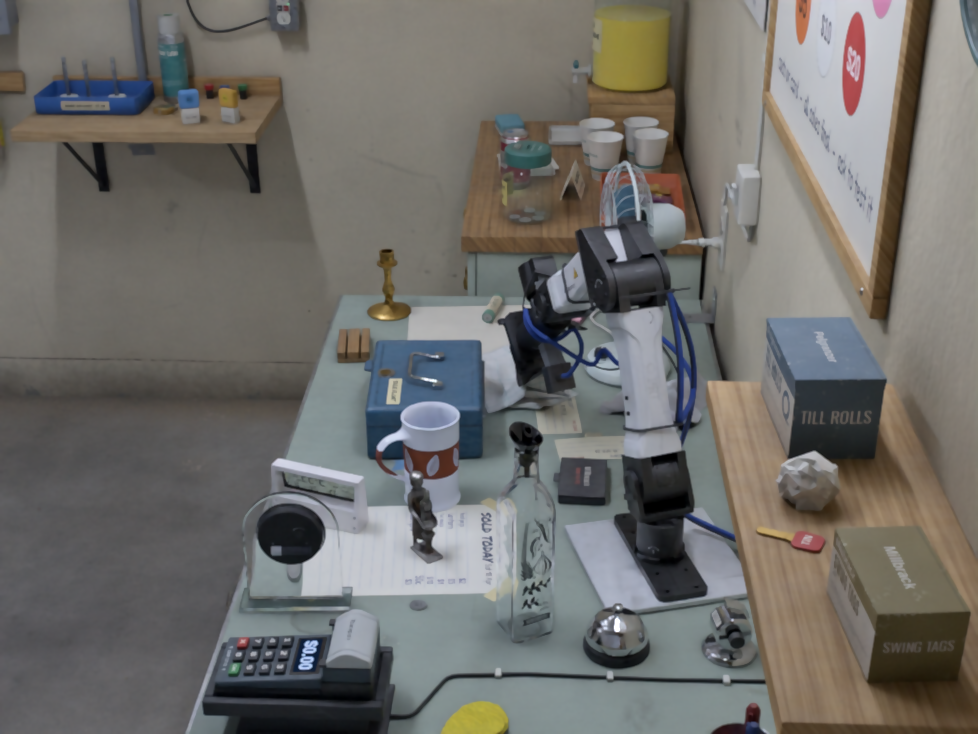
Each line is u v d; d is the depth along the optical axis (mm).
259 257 3669
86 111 3287
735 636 1620
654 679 1613
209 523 3295
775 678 864
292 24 3327
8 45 3435
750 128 2122
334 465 2069
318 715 1493
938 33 1104
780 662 878
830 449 1104
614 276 1741
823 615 922
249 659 1520
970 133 1016
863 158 1322
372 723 1543
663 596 1735
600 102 3075
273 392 3857
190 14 3378
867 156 1306
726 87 2417
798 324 1168
